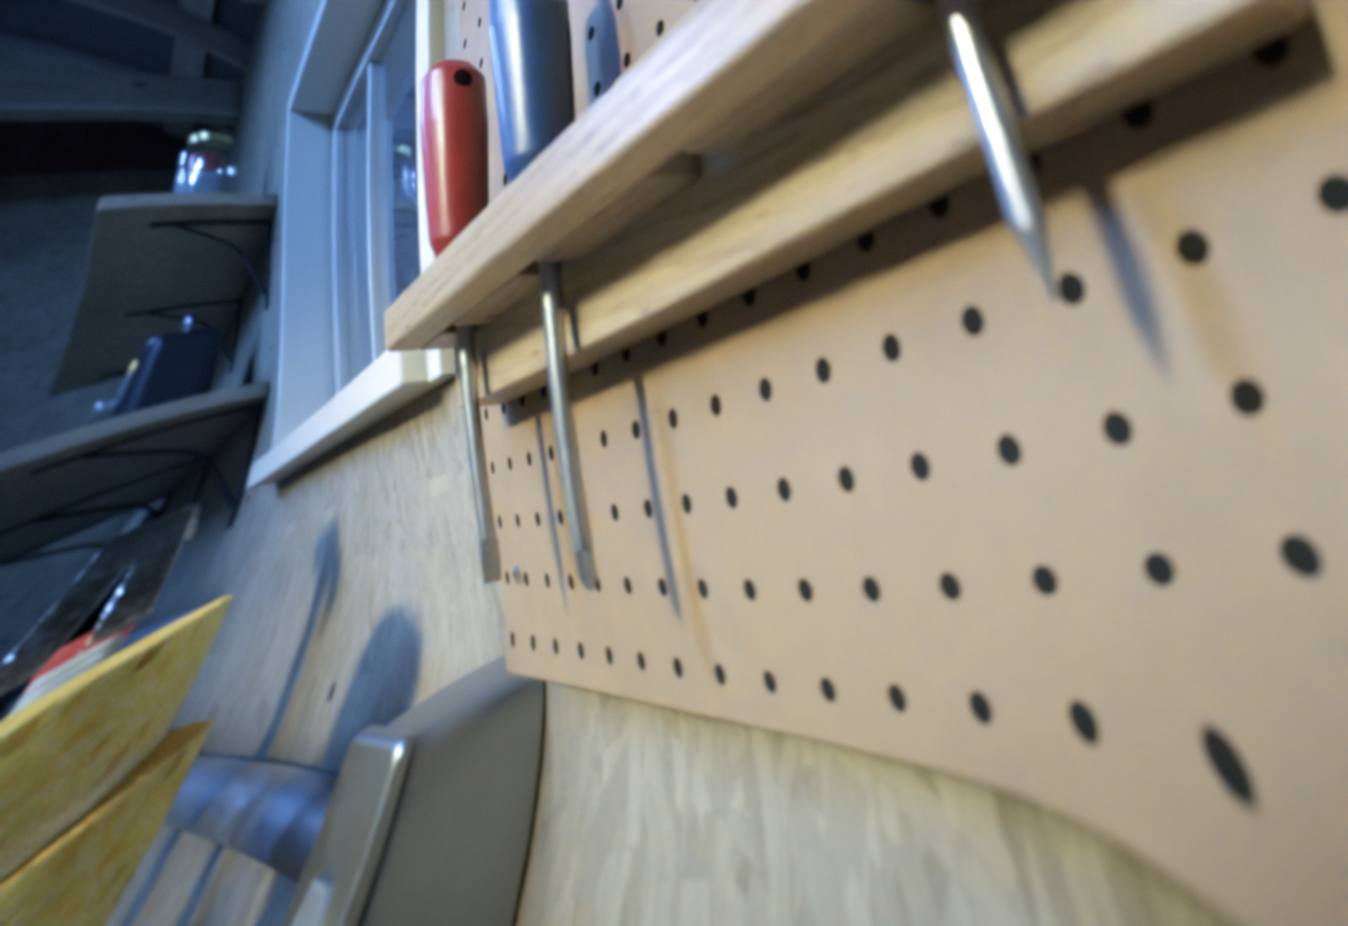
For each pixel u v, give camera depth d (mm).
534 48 265
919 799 183
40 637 562
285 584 822
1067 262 147
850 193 160
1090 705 130
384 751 314
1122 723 126
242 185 2165
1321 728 108
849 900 197
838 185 163
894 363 175
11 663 556
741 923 225
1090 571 135
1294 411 114
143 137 3137
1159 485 128
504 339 289
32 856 381
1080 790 131
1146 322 134
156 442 1294
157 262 1449
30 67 2713
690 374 235
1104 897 151
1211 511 121
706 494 222
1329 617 107
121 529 2735
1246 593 114
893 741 161
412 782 308
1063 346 145
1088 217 145
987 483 154
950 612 155
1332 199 115
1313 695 108
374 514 610
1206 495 122
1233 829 115
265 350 1314
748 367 214
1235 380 122
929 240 172
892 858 187
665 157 182
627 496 255
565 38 275
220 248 1463
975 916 171
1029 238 116
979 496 155
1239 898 116
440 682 440
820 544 186
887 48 157
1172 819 121
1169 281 132
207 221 1323
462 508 445
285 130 1333
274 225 1359
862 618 173
